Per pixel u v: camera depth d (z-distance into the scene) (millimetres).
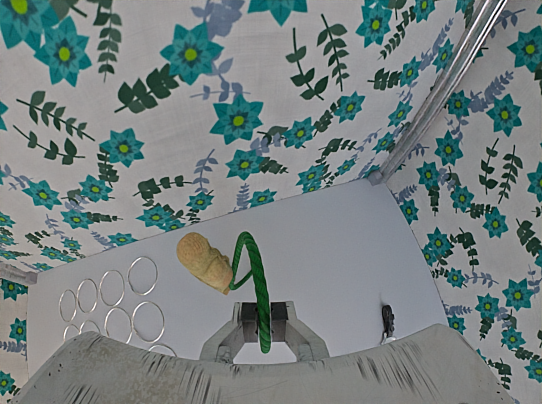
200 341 251
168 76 122
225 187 287
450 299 281
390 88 208
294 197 391
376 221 386
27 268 185
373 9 107
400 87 209
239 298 291
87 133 117
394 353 52
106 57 79
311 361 57
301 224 364
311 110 214
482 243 202
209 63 128
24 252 153
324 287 311
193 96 149
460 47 130
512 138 113
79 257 264
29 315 165
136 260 291
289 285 309
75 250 241
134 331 236
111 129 131
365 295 309
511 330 118
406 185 378
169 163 203
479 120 164
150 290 272
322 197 399
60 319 198
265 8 101
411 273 335
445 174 268
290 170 311
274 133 229
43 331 167
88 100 96
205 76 137
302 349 69
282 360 251
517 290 121
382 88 206
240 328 86
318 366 54
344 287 314
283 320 89
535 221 94
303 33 127
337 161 335
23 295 169
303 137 252
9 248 120
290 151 269
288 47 137
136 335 234
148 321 250
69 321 203
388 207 409
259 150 246
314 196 398
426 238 345
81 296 236
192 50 113
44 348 151
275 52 139
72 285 239
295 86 178
